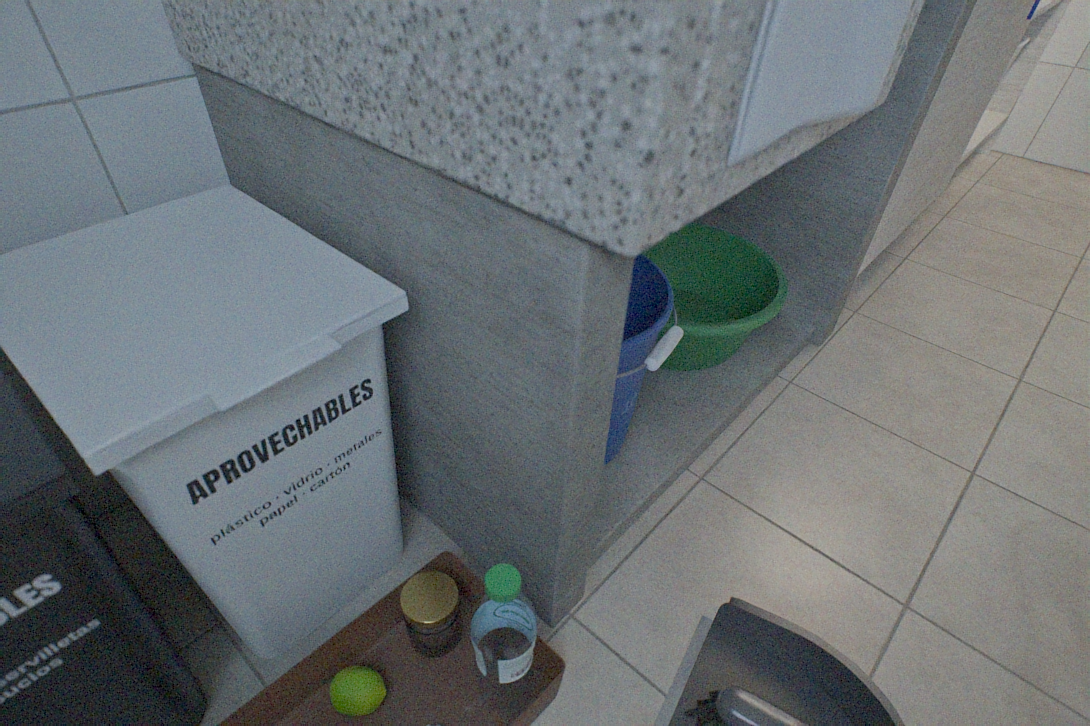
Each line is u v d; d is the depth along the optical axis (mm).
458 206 463
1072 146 1799
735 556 817
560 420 508
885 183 943
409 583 675
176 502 479
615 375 518
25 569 406
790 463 941
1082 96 1736
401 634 723
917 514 874
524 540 666
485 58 361
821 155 987
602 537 787
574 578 701
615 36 297
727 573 797
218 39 575
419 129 435
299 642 716
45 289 525
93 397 428
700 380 1018
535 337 476
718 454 951
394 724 649
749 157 399
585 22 305
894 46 454
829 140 968
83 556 440
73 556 431
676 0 275
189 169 718
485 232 456
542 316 458
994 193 1690
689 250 1177
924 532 851
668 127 320
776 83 376
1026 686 698
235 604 599
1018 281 1350
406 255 549
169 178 706
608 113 321
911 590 784
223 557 548
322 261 569
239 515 536
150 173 690
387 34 409
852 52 432
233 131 674
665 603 764
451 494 745
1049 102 1787
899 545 834
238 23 536
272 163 646
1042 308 1273
